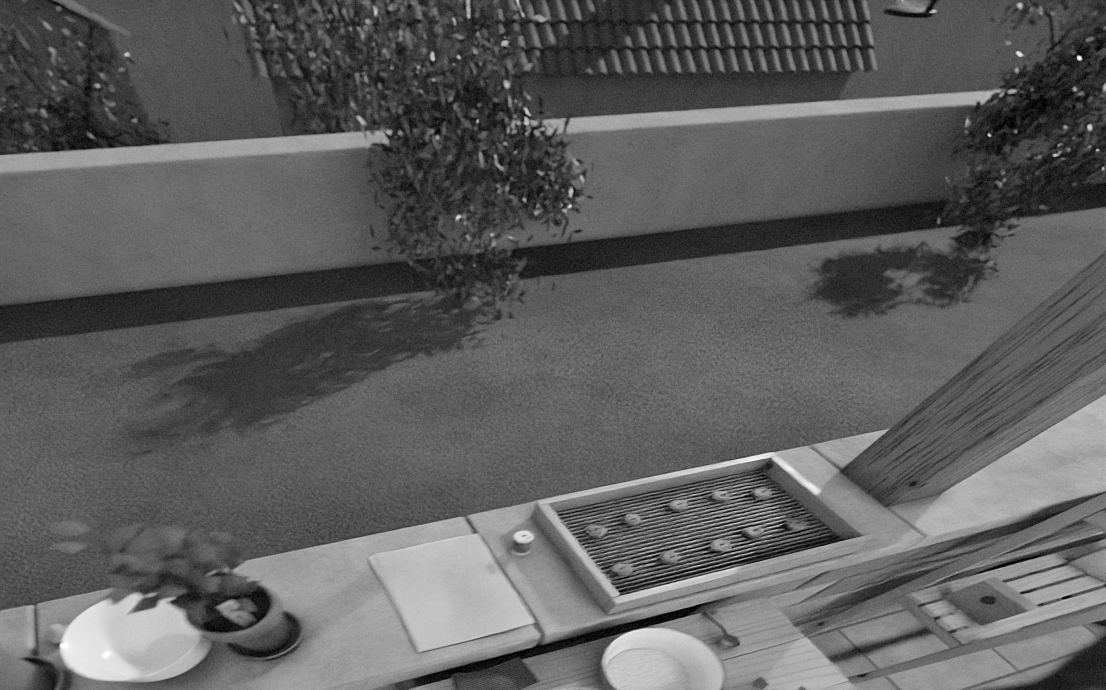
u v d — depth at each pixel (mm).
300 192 2491
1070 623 860
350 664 645
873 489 824
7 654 534
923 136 3132
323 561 734
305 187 2477
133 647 635
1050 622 885
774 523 775
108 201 2315
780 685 706
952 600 1071
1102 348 537
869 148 3106
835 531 765
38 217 2298
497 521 784
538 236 3038
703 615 767
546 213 2337
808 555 703
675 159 2844
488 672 698
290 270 2820
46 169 2165
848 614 1258
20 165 2177
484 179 2017
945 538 831
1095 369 550
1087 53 2569
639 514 778
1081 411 972
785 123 2830
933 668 1545
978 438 668
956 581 1111
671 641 677
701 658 659
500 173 2284
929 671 1539
